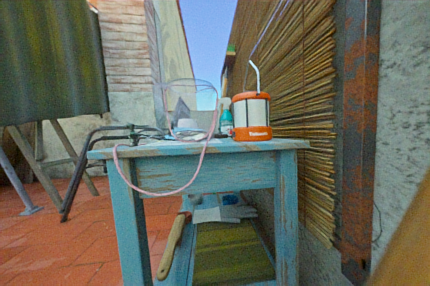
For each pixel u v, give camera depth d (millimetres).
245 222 493
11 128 807
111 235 678
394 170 184
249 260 351
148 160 241
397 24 173
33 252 593
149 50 1441
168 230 699
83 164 782
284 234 264
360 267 217
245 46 662
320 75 249
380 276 55
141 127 802
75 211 911
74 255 571
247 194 960
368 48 188
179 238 415
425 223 50
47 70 886
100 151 201
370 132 199
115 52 1378
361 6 188
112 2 1345
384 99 190
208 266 340
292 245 268
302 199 328
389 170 189
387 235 196
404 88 171
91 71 1217
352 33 202
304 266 391
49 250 601
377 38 188
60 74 943
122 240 229
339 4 242
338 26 247
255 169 265
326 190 259
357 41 196
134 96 1431
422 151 159
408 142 170
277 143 232
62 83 950
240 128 276
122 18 1370
